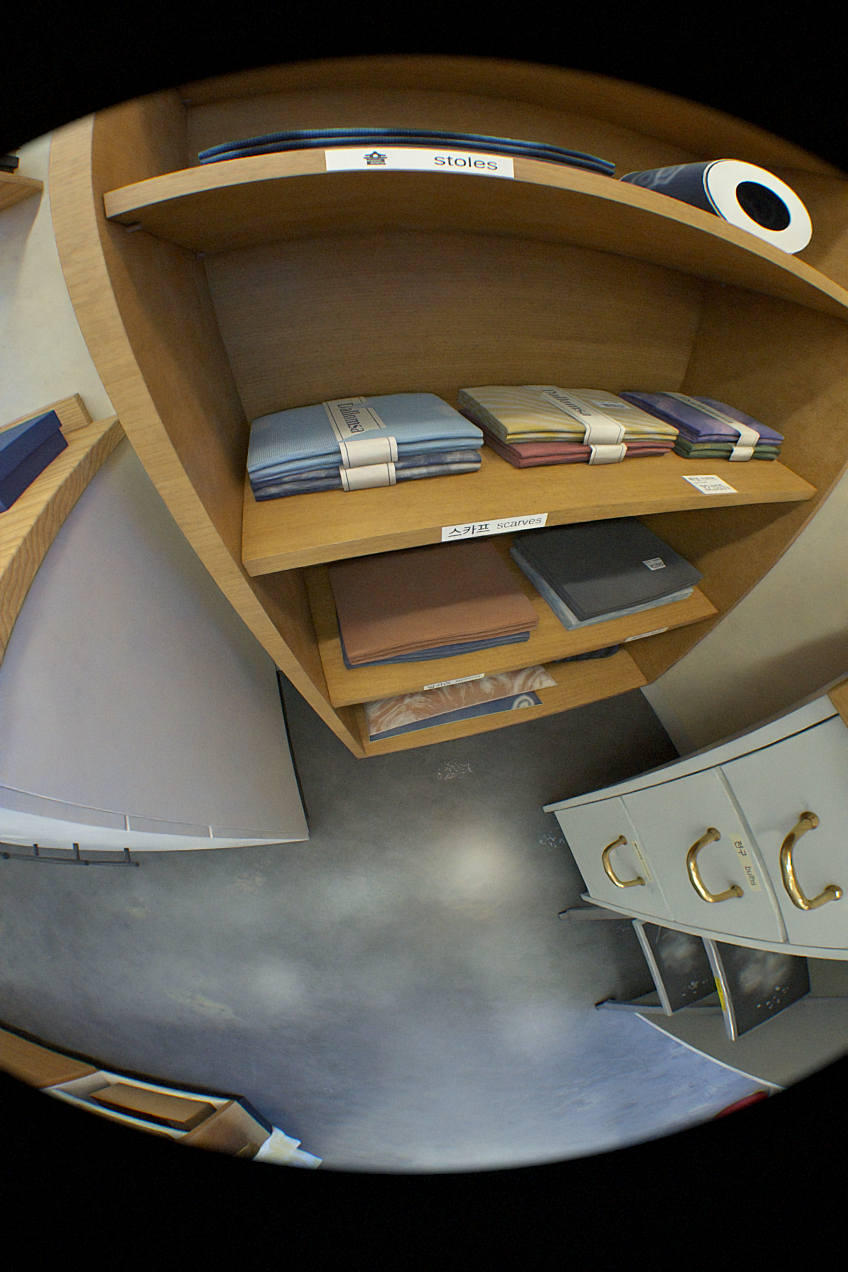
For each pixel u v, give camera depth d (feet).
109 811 0.800
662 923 1.208
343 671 2.045
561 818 2.411
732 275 0.730
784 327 0.927
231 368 1.329
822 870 0.504
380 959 1.963
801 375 1.028
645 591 2.036
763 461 1.401
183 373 0.713
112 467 1.300
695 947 1.330
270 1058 1.101
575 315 1.353
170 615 1.649
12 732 0.593
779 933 0.543
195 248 0.657
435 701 2.564
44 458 1.029
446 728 2.980
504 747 3.139
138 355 0.467
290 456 1.041
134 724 1.107
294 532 1.061
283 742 2.808
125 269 0.342
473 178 0.285
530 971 1.815
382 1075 1.026
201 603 2.081
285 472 1.087
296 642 1.520
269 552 1.012
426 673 2.022
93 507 1.147
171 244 0.508
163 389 0.590
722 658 2.364
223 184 0.218
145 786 1.015
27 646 0.731
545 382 1.700
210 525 0.825
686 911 1.052
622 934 1.941
